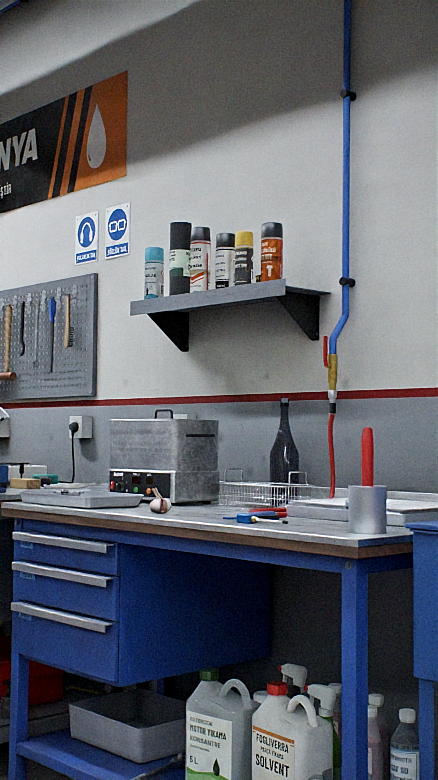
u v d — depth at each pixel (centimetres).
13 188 433.7
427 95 275.7
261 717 246.5
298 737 236.5
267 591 306.0
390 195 283.6
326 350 283.1
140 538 261.3
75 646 279.8
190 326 344.8
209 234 319.8
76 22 403.4
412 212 277.7
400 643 274.9
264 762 244.4
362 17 293.9
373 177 288.3
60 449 400.0
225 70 336.8
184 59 352.8
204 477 303.9
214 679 263.3
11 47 439.9
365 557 205.5
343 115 292.5
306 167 307.8
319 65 305.6
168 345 353.1
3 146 441.2
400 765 242.0
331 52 302.2
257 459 318.2
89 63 395.7
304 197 307.9
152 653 274.9
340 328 286.8
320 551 211.3
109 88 384.6
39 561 294.9
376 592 281.6
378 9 289.7
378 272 285.6
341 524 238.4
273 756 241.9
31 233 422.3
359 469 287.7
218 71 339.4
